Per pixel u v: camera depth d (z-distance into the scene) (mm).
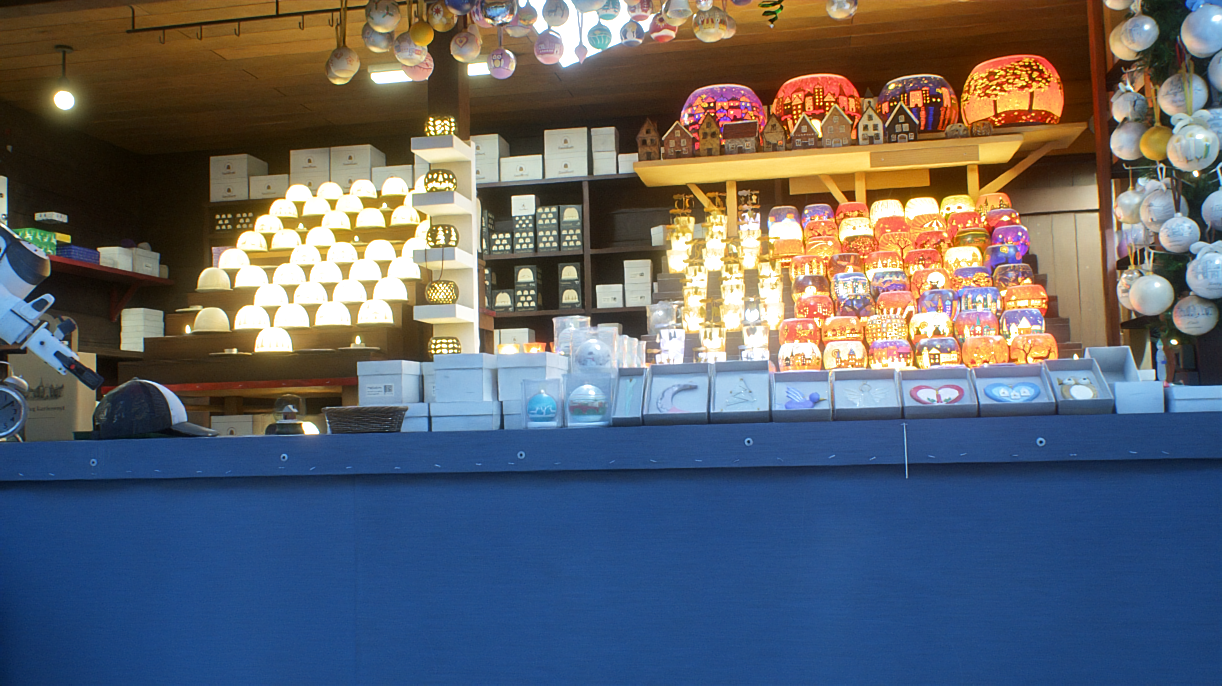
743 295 3192
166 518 2249
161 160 5613
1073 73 4685
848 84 3614
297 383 2968
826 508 1998
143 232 5606
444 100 3231
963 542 1952
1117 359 2151
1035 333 2766
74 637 2277
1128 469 1907
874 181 3779
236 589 2205
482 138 5045
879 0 3794
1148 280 2336
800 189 3826
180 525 2241
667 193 5104
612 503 2074
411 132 5337
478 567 2115
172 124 5084
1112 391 1964
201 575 2217
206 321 3214
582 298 4940
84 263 4853
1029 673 1919
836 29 4069
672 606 2041
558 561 2086
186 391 3127
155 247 5587
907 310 2945
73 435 2686
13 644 2284
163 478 2255
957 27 4083
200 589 2215
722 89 3643
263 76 4429
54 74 4333
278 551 2200
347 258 3536
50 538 2298
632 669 2046
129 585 2256
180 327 3352
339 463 2168
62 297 4997
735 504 2031
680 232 3700
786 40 4173
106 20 3782
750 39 4151
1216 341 2437
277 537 2202
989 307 2900
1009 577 1934
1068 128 3426
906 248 3307
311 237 3681
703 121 3540
